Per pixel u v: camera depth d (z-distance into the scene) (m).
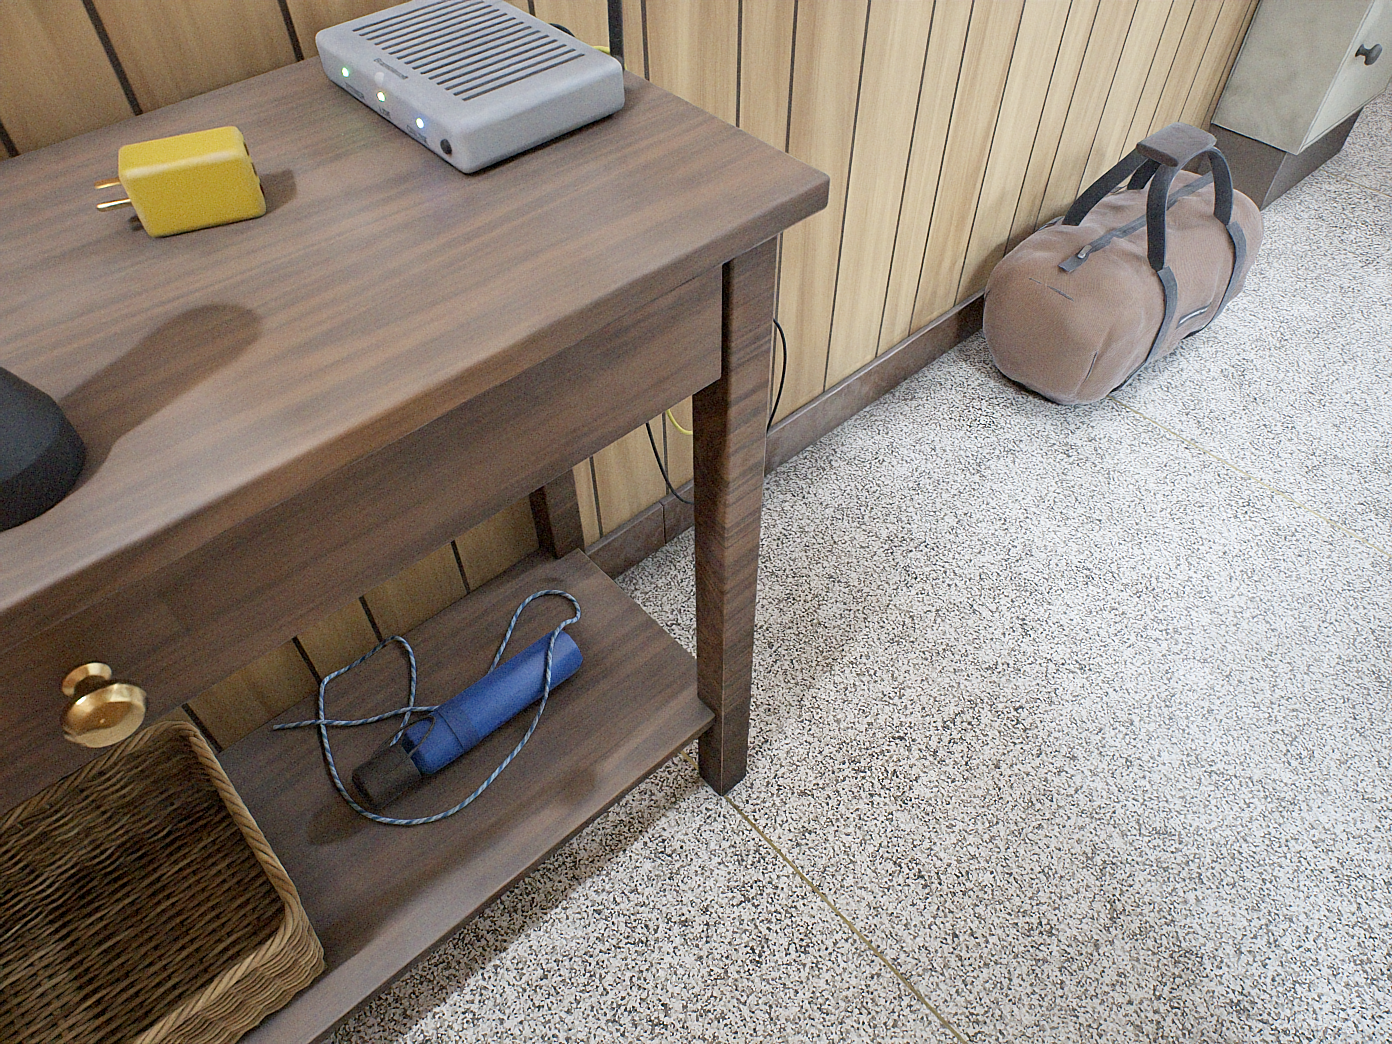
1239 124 1.814
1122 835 1.077
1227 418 1.509
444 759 0.924
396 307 0.477
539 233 0.518
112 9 0.582
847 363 1.438
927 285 1.467
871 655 1.236
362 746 0.966
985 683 1.206
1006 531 1.366
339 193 0.547
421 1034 0.957
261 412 0.429
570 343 0.486
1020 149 1.421
